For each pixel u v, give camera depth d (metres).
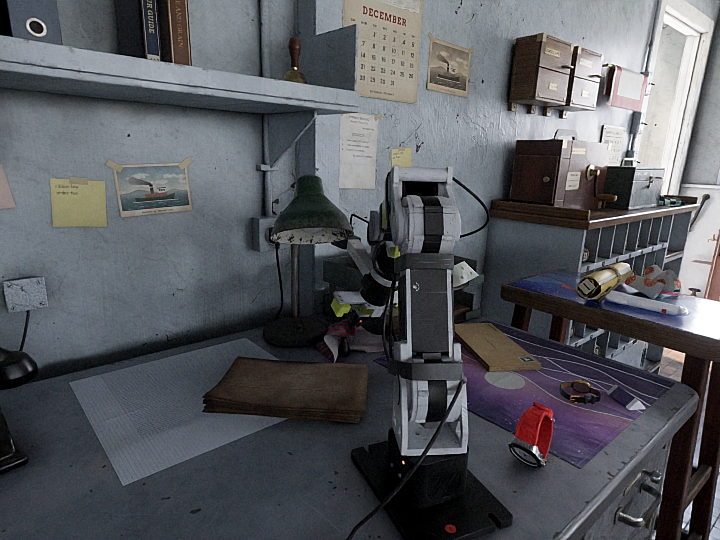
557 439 0.689
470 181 1.710
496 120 1.737
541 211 1.663
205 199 1.066
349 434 0.683
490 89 1.675
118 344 1.007
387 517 0.531
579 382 0.823
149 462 0.610
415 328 0.555
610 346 2.061
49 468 0.596
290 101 0.875
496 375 0.883
